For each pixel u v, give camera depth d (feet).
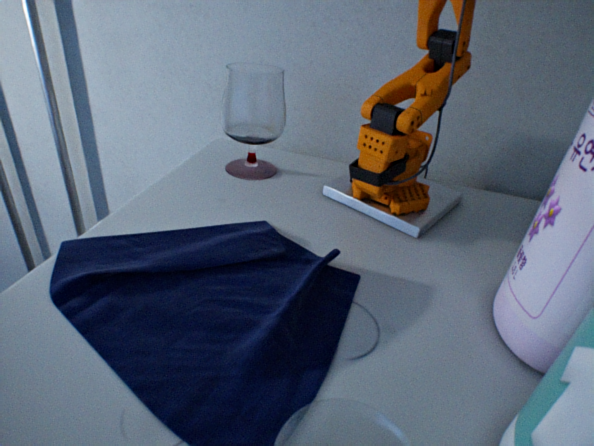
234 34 2.180
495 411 0.925
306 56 2.139
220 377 0.922
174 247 1.334
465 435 0.866
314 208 1.684
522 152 2.095
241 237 1.390
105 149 2.820
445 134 2.153
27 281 1.135
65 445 0.762
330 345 1.041
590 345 0.580
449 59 1.475
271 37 2.137
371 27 1.986
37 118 2.841
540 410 0.674
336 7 1.982
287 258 1.350
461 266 1.425
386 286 1.284
